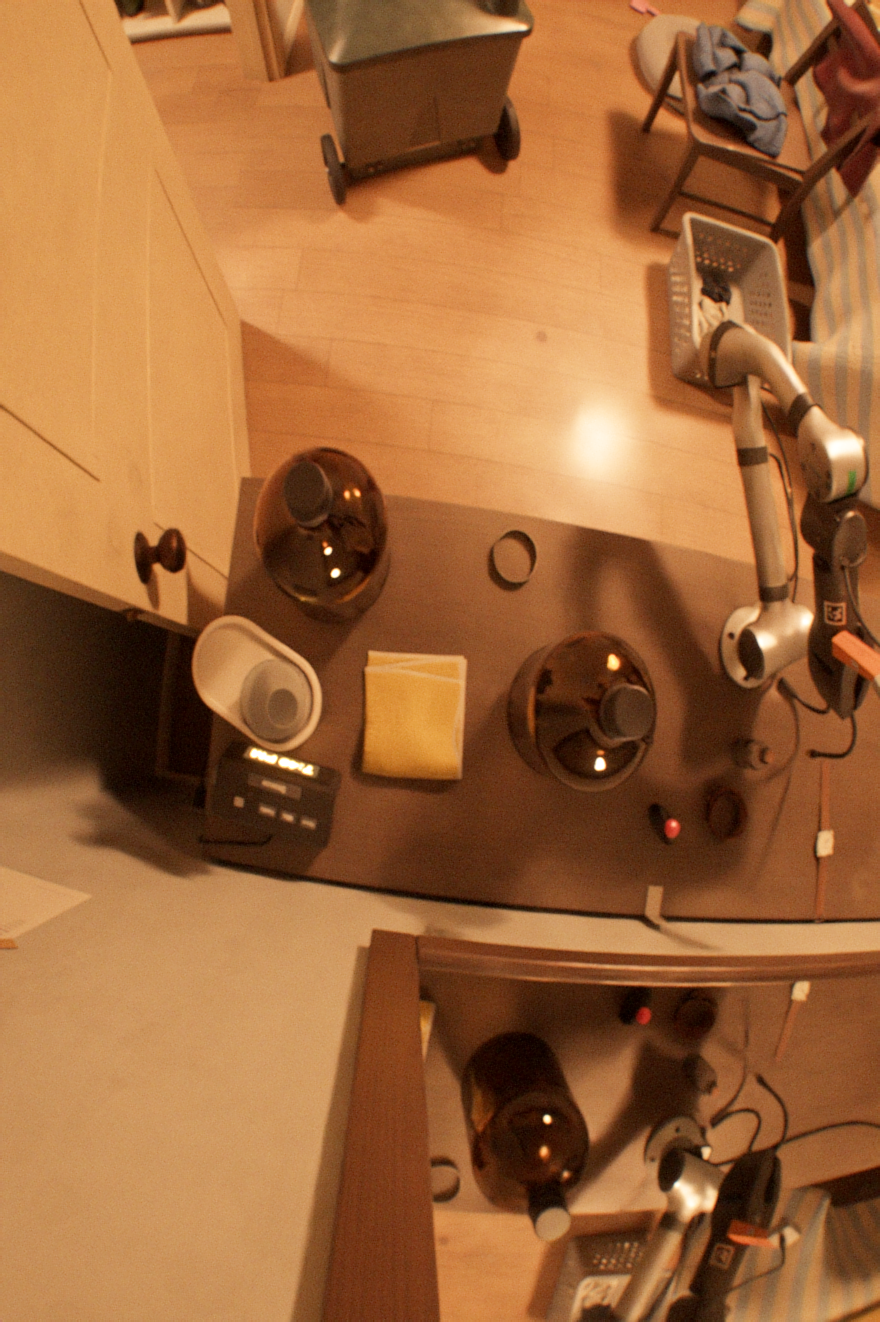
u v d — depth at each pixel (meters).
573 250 1.862
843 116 1.221
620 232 1.865
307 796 0.928
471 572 1.004
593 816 0.992
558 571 1.004
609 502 1.835
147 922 0.701
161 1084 0.403
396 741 0.962
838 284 1.527
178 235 1.189
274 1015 0.548
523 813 0.992
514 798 0.993
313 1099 0.428
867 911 0.982
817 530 0.691
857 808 0.989
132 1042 0.447
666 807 0.991
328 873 0.990
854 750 0.993
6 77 0.477
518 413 1.844
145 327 0.974
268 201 1.872
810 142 1.584
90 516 0.736
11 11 0.458
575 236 1.864
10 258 0.534
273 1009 0.560
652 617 1.001
